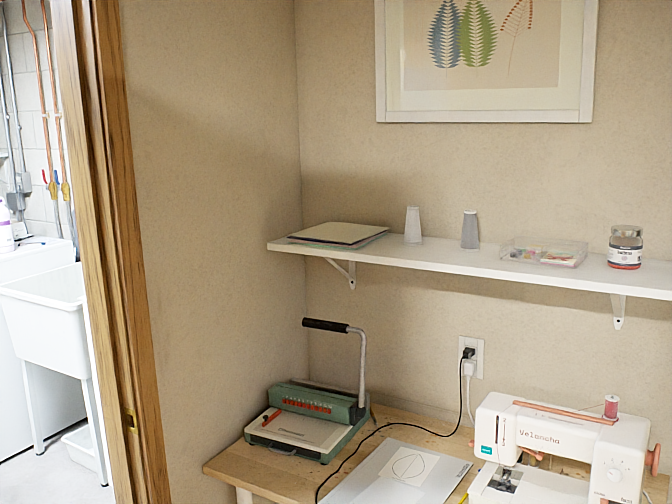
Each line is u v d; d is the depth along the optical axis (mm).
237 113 1548
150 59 1293
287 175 1757
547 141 1431
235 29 1508
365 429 1693
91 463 2792
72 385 3174
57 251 3024
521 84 1423
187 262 1451
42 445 2950
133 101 1267
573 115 1370
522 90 1425
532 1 1369
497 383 1634
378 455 1553
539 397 1580
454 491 1411
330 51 1674
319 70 1705
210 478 1599
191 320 1482
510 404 1284
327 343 1902
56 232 3377
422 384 1756
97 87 1188
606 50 1322
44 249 2961
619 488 1125
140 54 1269
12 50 3238
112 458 1445
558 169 1432
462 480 1451
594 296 1452
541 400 1579
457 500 1379
